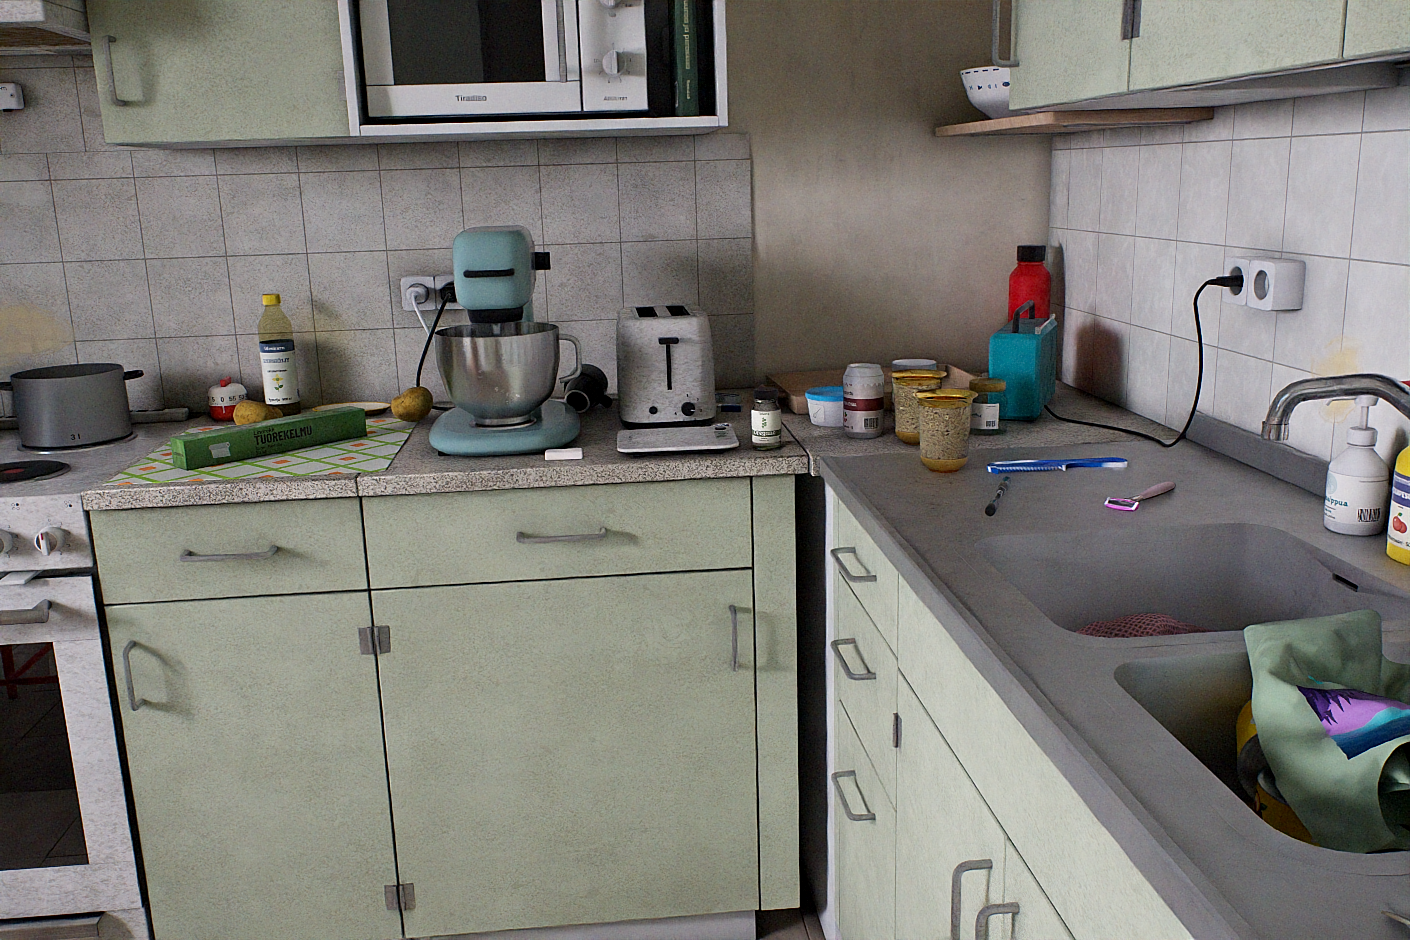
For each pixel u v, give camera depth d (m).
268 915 2.004
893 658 1.543
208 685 1.904
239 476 1.854
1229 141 1.766
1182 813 0.820
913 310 2.480
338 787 1.963
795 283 2.445
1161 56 1.301
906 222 2.437
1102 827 0.911
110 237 2.298
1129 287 2.115
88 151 2.260
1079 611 1.469
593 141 2.339
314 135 1.984
